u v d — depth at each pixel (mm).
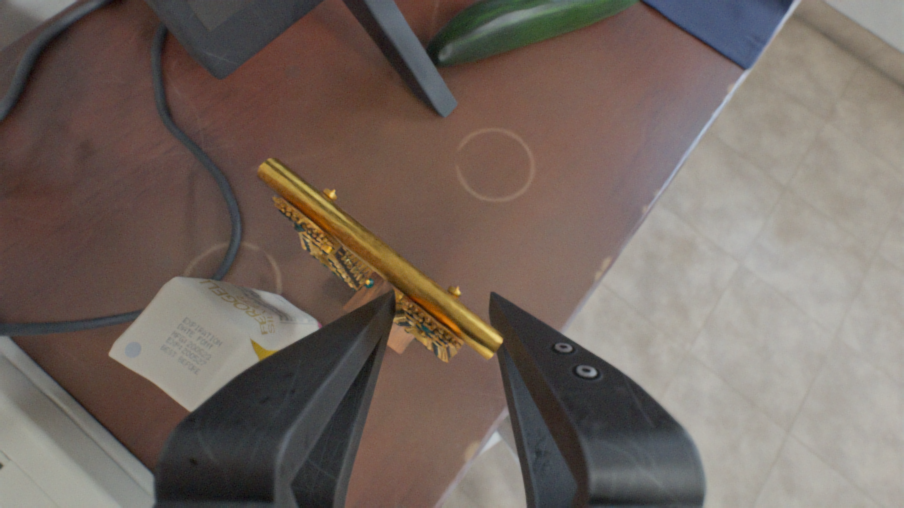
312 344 90
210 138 260
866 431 941
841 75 1226
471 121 280
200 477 58
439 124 277
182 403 128
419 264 250
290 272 241
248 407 66
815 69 1224
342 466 90
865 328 1010
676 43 315
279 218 250
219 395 69
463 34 261
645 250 1015
